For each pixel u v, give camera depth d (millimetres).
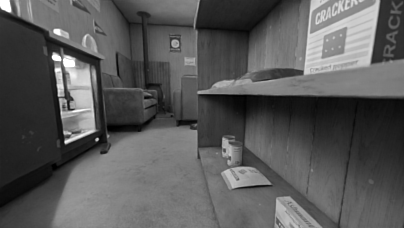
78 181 943
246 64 1214
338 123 511
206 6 853
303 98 659
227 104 1240
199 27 1124
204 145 1265
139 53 4295
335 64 286
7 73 695
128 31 4107
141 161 1223
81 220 655
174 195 817
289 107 746
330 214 545
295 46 700
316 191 601
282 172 807
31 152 798
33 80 815
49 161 904
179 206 738
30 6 1400
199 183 927
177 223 641
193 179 970
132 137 1885
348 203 484
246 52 1200
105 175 1013
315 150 603
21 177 767
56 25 1755
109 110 2022
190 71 4546
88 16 2359
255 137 1105
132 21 4085
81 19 2193
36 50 834
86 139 1332
